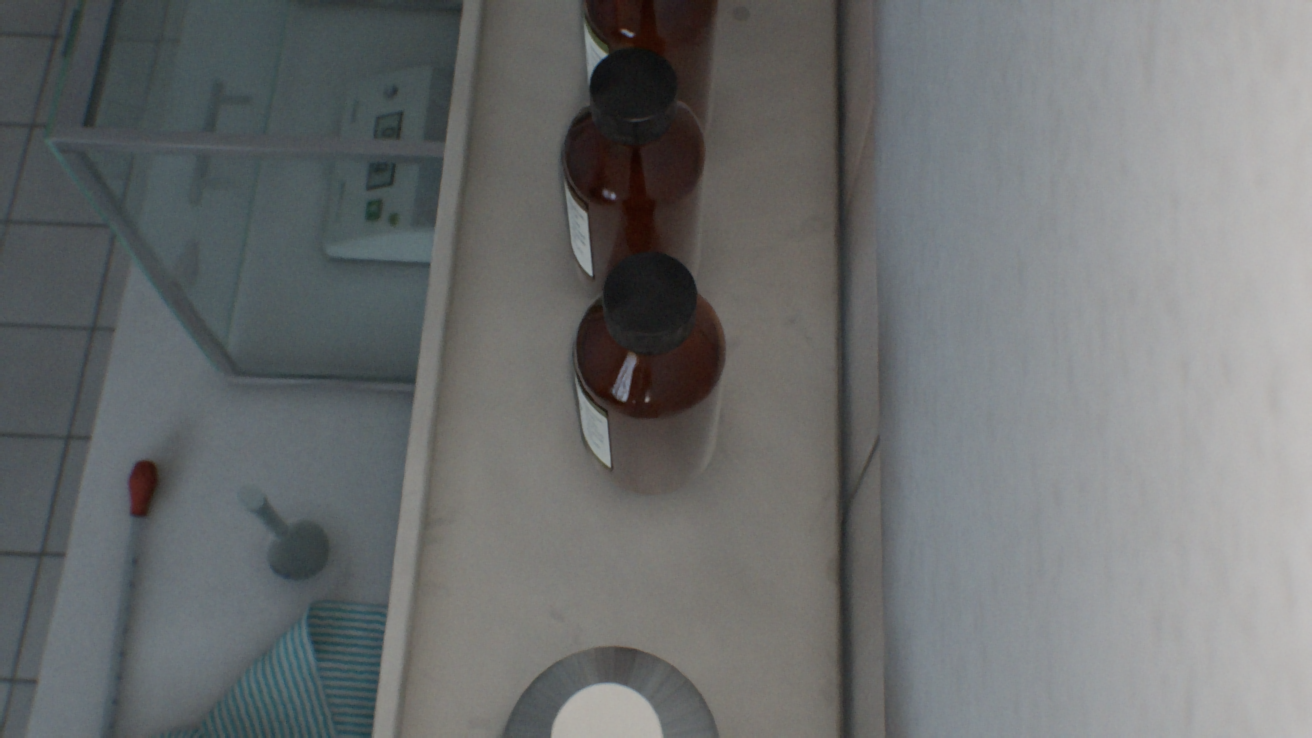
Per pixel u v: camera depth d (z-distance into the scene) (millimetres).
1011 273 322
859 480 582
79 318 2334
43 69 2535
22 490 2213
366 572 1237
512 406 632
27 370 2296
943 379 400
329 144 921
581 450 624
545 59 708
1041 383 292
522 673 584
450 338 646
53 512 2199
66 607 1224
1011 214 325
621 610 595
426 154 918
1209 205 202
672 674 461
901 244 487
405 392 1306
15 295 2351
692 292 493
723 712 577
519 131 691
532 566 602
